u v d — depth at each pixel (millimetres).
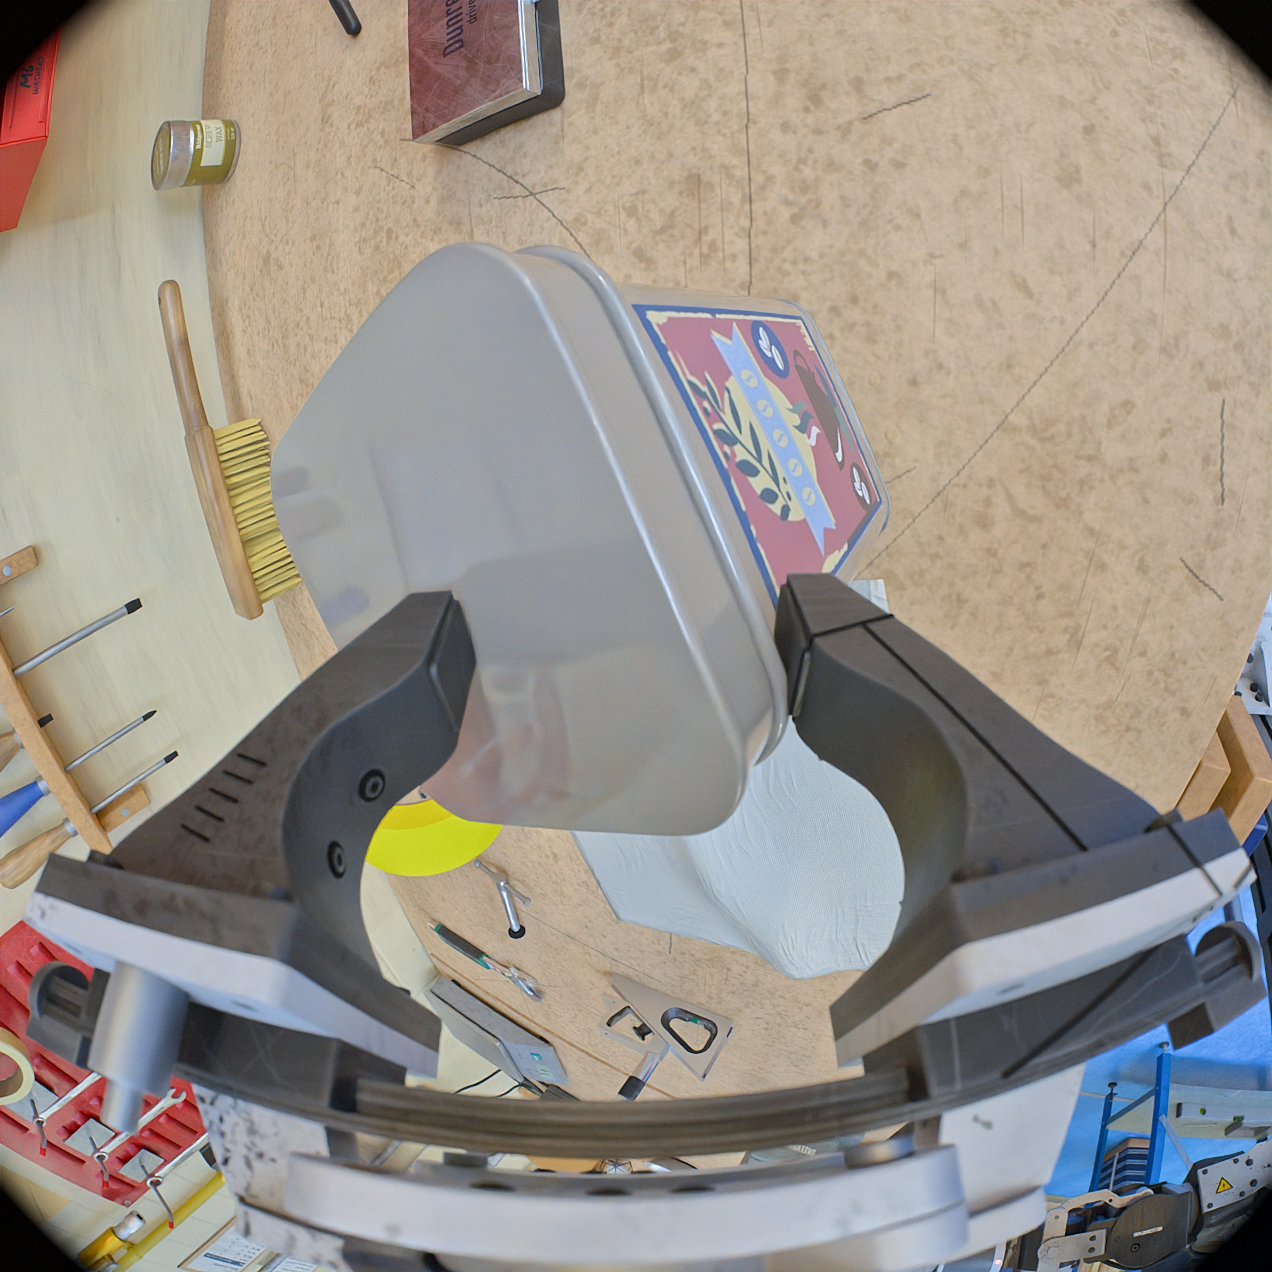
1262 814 169
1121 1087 1281
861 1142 473
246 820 62
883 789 88
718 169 179
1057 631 193
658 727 93
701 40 151
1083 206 122
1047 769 64
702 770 92
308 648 547
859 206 163
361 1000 53
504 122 199
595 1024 627
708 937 402
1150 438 145
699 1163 820
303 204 289
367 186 259
